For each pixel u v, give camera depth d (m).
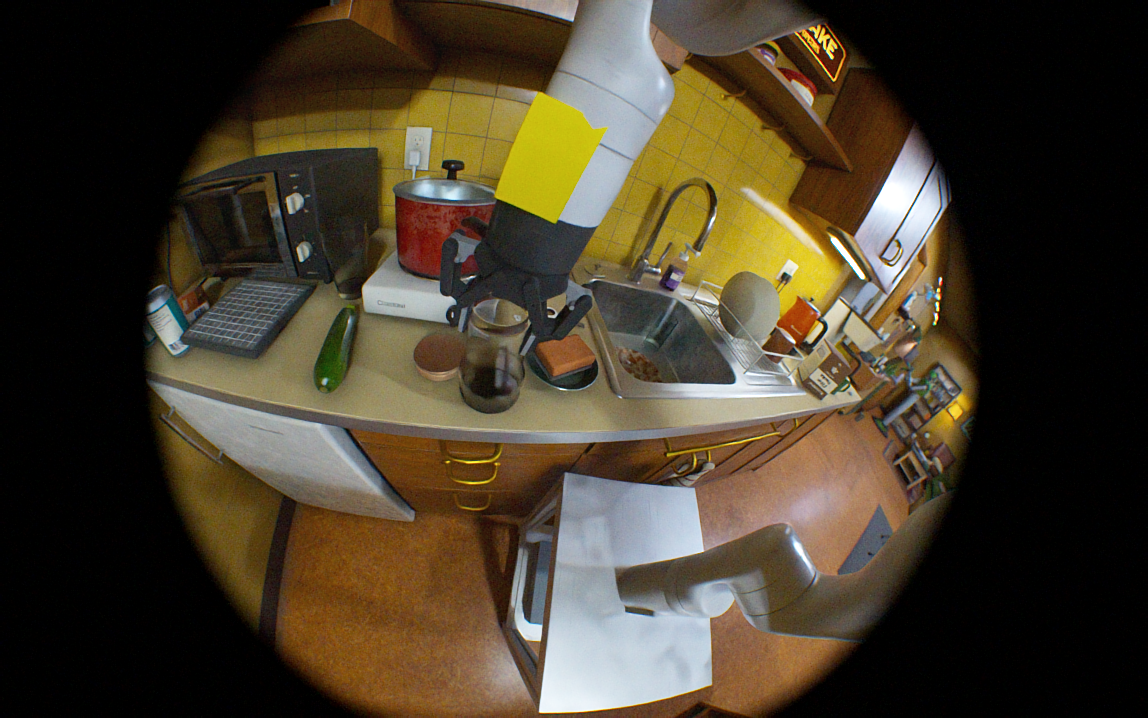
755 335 0.661
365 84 0.352
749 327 0.624
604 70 0.084
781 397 0.591
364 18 0.118
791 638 0.625
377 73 0.343
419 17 0.192
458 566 0.772
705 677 0.222
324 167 0.274
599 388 0.432
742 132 0.552
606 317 0.818
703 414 0.455
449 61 0.374
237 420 0.249
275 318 0.285
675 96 0.489
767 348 0.704
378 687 0.330
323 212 0.312
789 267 0.949
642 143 0.121
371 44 0.184
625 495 0.492
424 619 0.582
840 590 0.086
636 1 0.052
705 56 0.379
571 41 0.082
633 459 0.605
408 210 0.329
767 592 0.137
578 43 0.079
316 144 0.407
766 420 0.528
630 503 0.481
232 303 0.256
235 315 0.246
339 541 0.656
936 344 2.316
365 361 0.330
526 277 0.209
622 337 0.859
